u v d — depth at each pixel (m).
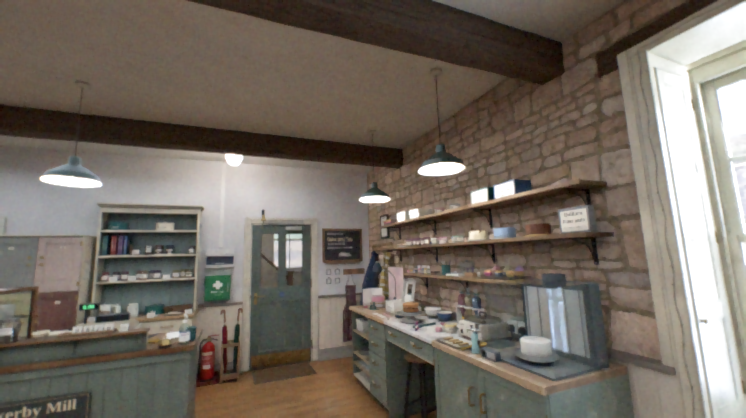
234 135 3.568
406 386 2.888
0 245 3.279
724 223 1.712
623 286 1.828
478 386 1.901
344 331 4.918
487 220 2.838
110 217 4.021
